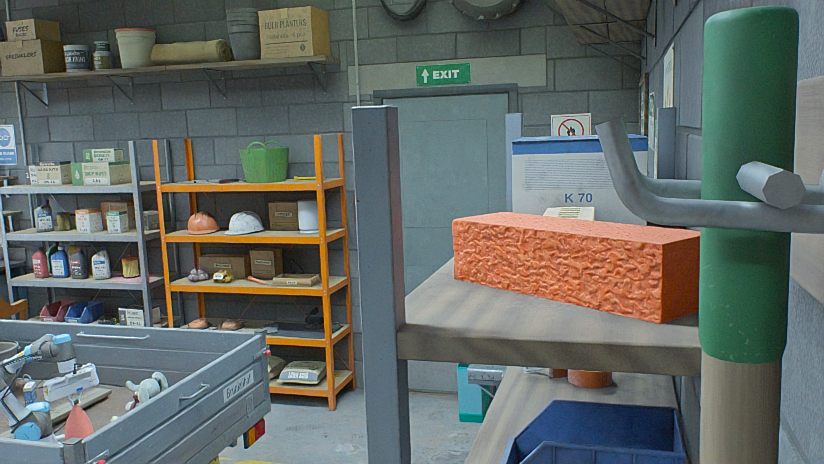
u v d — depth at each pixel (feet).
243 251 16.947
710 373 0.782
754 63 0.703
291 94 15.993
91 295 18.382
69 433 9.119
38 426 9.042
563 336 2.096
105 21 17.000
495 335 2.131
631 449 2.907
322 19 15.035
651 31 9.000
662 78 6.576
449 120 15.095
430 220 15.551
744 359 0.751
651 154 8.712
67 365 8.979
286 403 15.923
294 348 16.976
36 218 17.053
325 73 15.674
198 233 15.783
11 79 16.809
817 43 1.427
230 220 16.932
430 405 15.513
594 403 3.398
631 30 11.574
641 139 3.809
